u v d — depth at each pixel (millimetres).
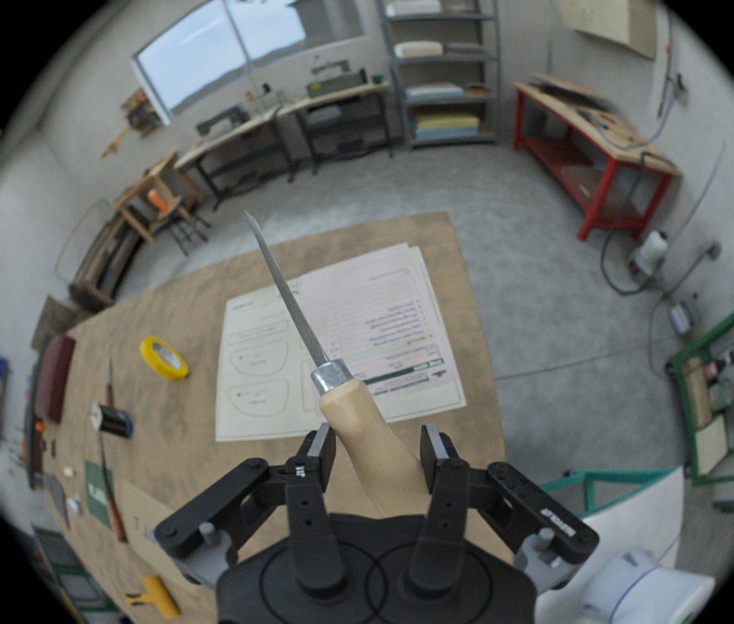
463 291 424
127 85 952
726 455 406
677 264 997
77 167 1395
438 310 416
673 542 181
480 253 1507
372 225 534
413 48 1286
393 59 1356
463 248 1545
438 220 509
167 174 2274
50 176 999
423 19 1182
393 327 416
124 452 390
